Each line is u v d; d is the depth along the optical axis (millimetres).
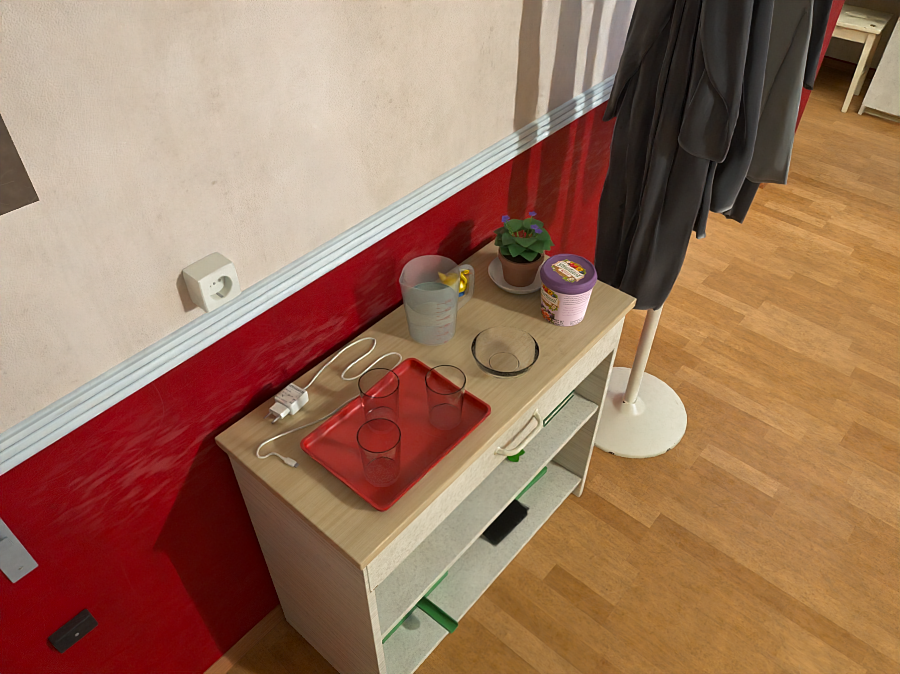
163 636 1410
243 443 1208
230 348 1179
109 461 1088
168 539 1284
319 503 1122
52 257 865
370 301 1428
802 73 1434
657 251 1523
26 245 833
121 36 805
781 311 2607
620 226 1578
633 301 1496
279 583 1553
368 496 1128
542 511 1864
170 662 1472
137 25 814
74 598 1166
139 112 865
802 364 2404
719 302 2641
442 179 1407
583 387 1732
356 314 1411
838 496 2012
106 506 1127
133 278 969
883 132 3672
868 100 3740
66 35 760
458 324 1437
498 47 1365
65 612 1165
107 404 1020
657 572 1835
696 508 1979
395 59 1164
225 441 1211
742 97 1386
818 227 3015
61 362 942
